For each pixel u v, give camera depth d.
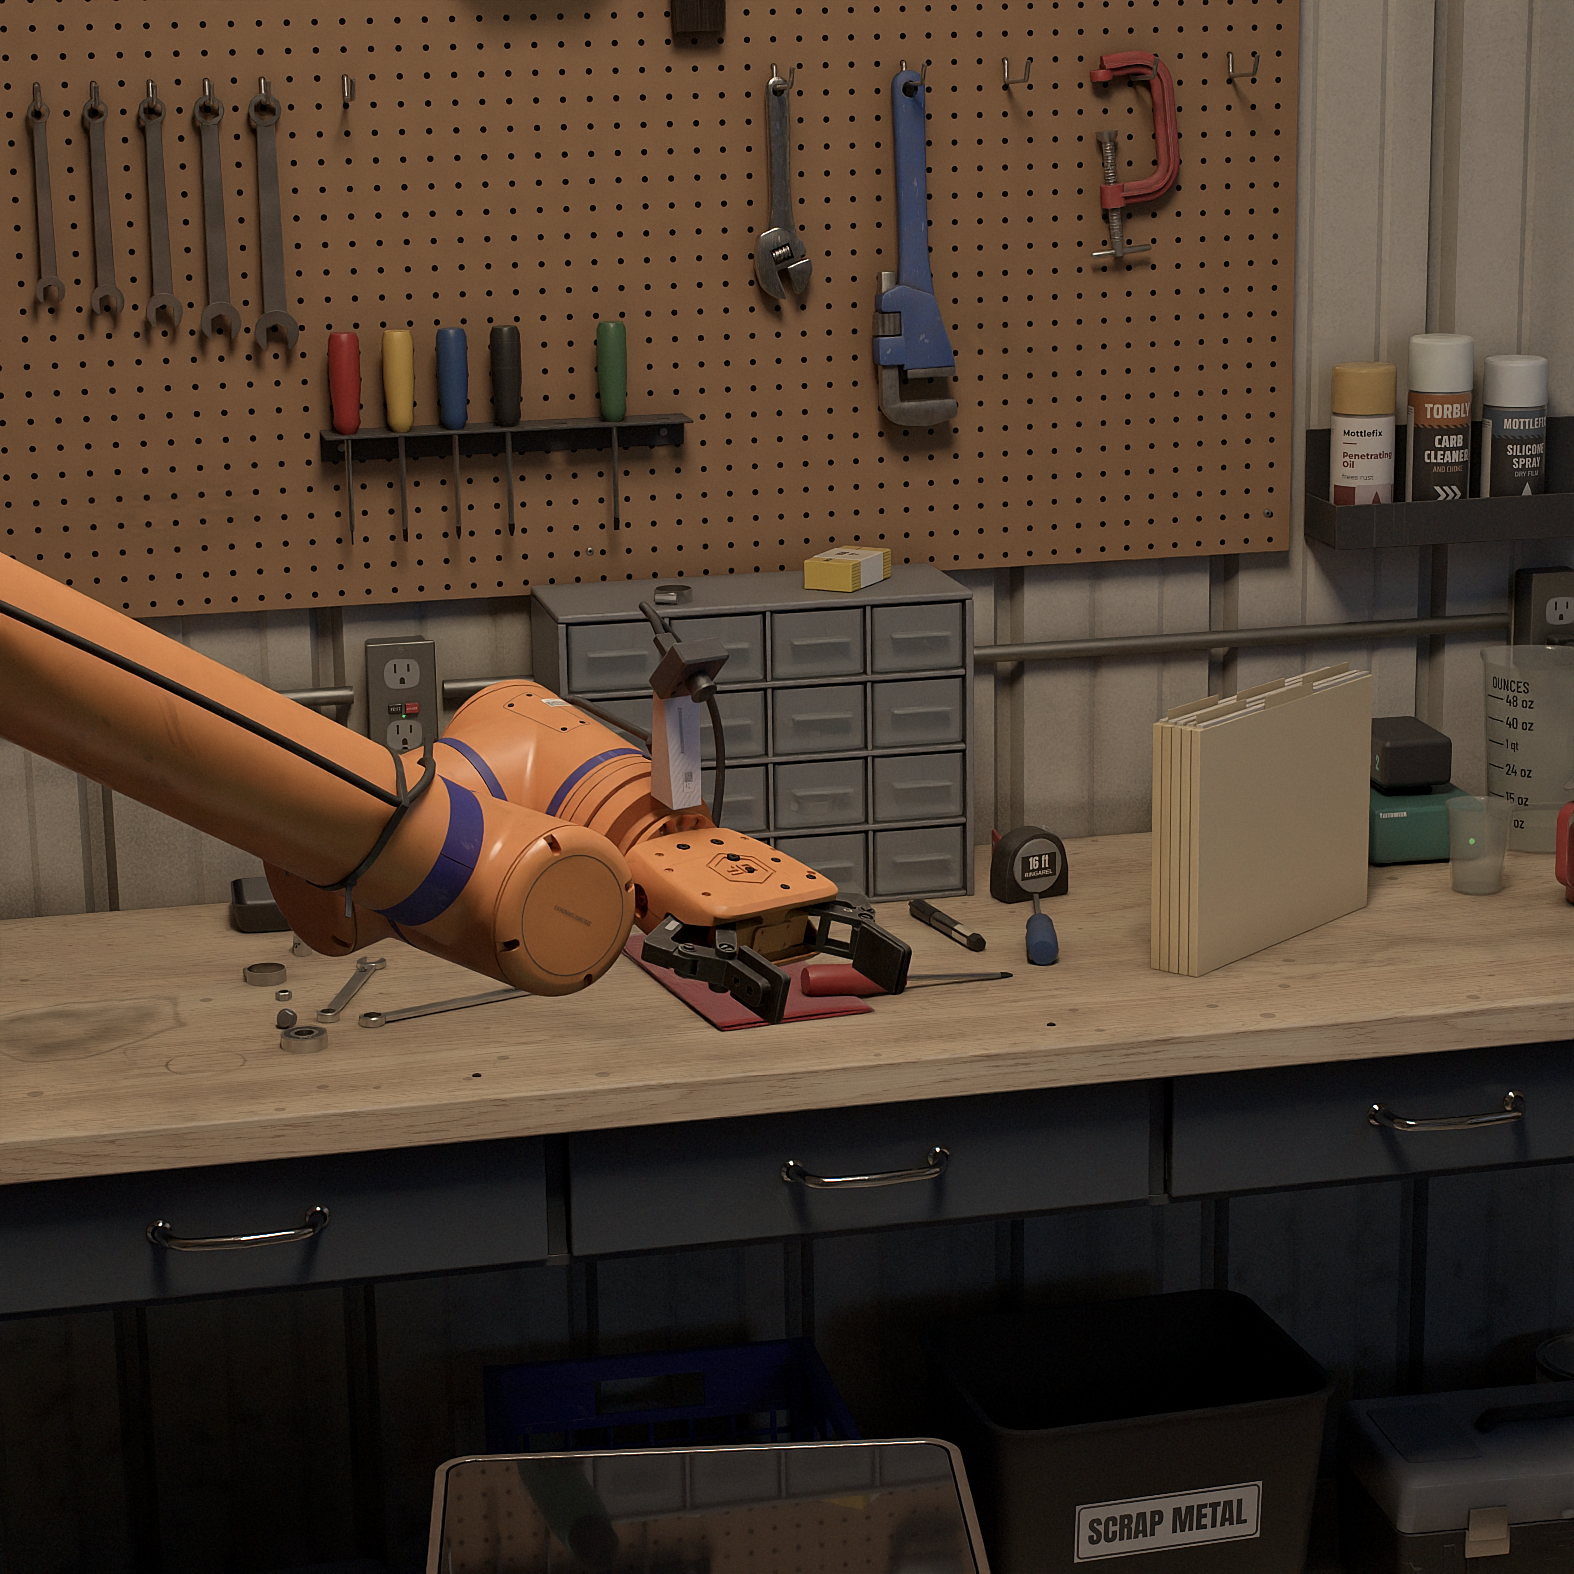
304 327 3.283
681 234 3.344
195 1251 2.850
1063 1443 3.256
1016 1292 3.727
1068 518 3.499
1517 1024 3.040
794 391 3.405
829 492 3.437
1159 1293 3.756
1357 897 3.322
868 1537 2.411
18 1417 3.495
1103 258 3.445
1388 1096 3.066
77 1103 2.840
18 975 3.189
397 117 3.257
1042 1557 3.288
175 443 3.281
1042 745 3.577
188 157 3.223
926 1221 2.994
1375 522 3.505
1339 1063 3.047
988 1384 3.517
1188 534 3.533
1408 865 3.479
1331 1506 3.759
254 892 3.389
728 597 3.312
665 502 3.401
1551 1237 3.852
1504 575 3.650
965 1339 3.502
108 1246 2.832
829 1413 3.367
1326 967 3.149
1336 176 3.506
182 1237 2.844
